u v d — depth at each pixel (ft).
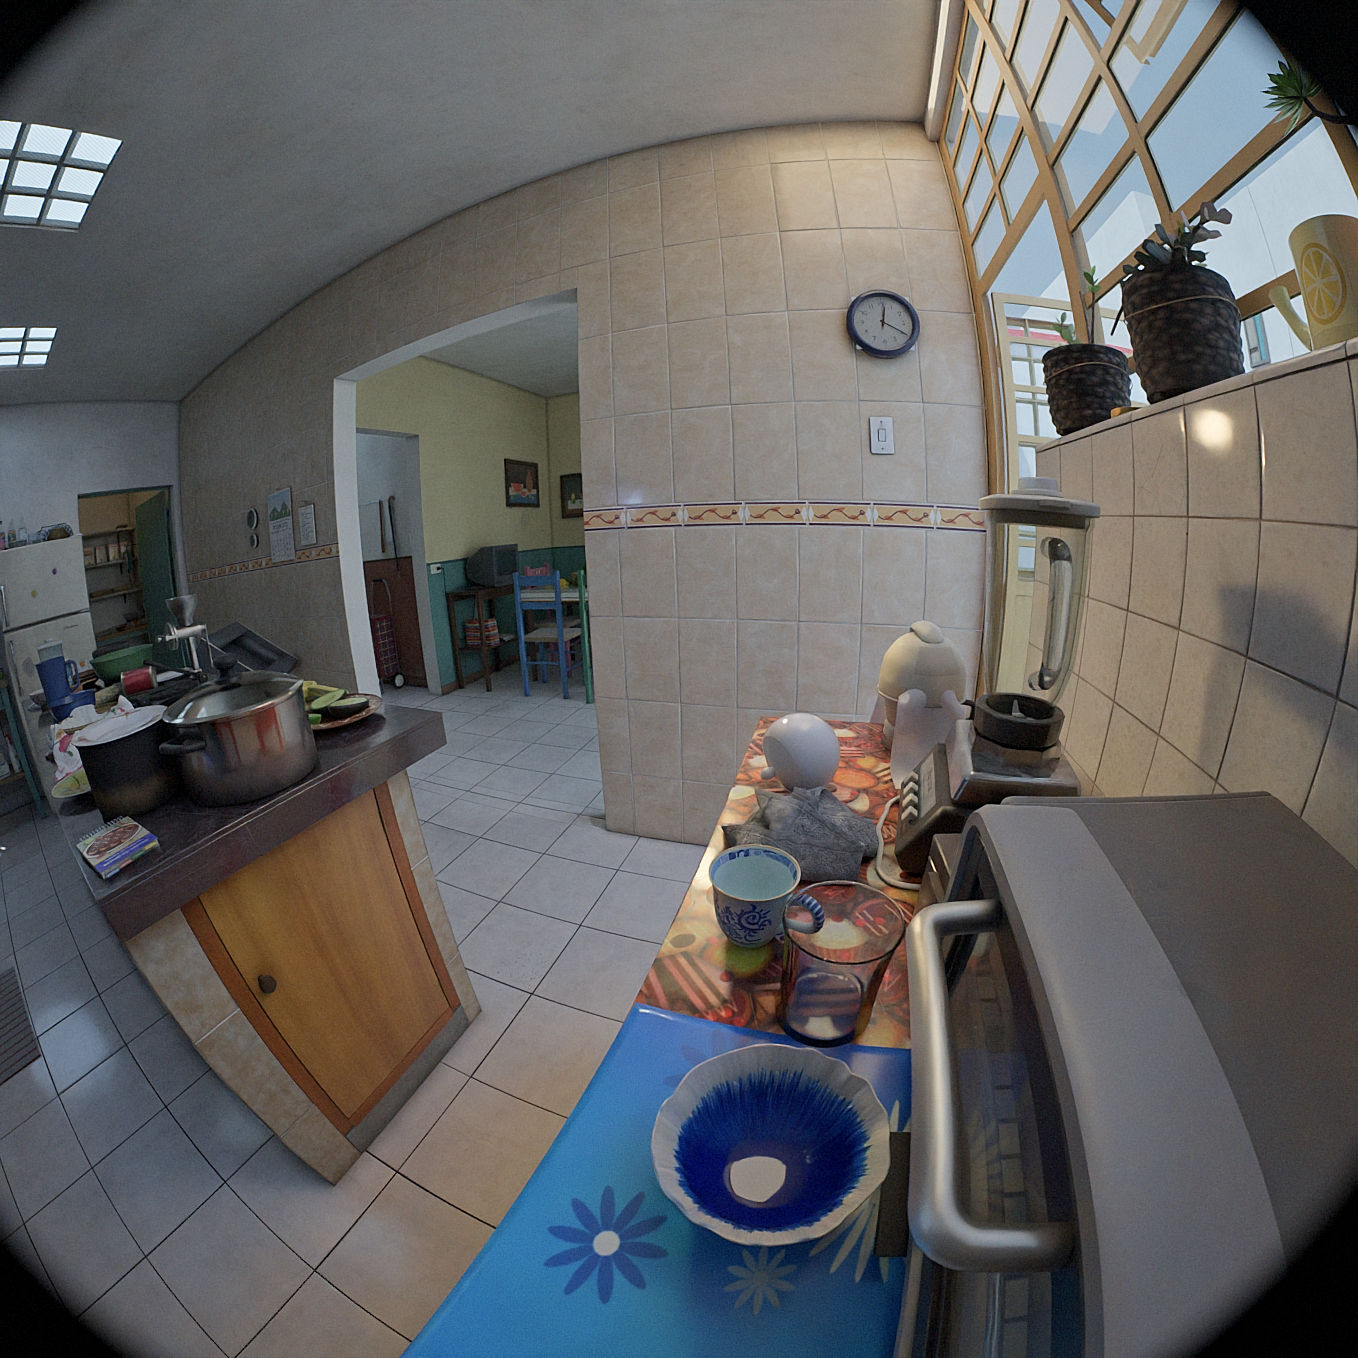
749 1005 1.077
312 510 7.142
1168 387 0.958
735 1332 0.319
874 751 2.454
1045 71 1.016
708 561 5.349
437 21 1.753
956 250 3.574
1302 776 0.500
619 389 5.157
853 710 5.231
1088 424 1.668
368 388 9.267
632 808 6.458
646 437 5.211
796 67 2.654
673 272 4.597
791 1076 0.728
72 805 1.511
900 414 4.318
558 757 9.018
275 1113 1.634
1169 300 0.807
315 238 4.677
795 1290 0.385
